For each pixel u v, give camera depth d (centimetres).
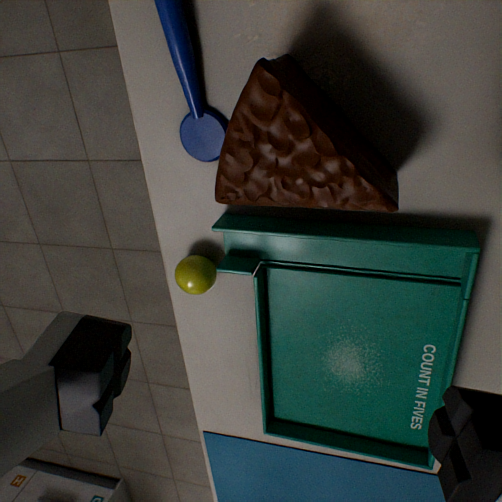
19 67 135.1
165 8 26.1
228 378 42.5
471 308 31.6
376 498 44.2
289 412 40.8
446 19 24.0
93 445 227.5
